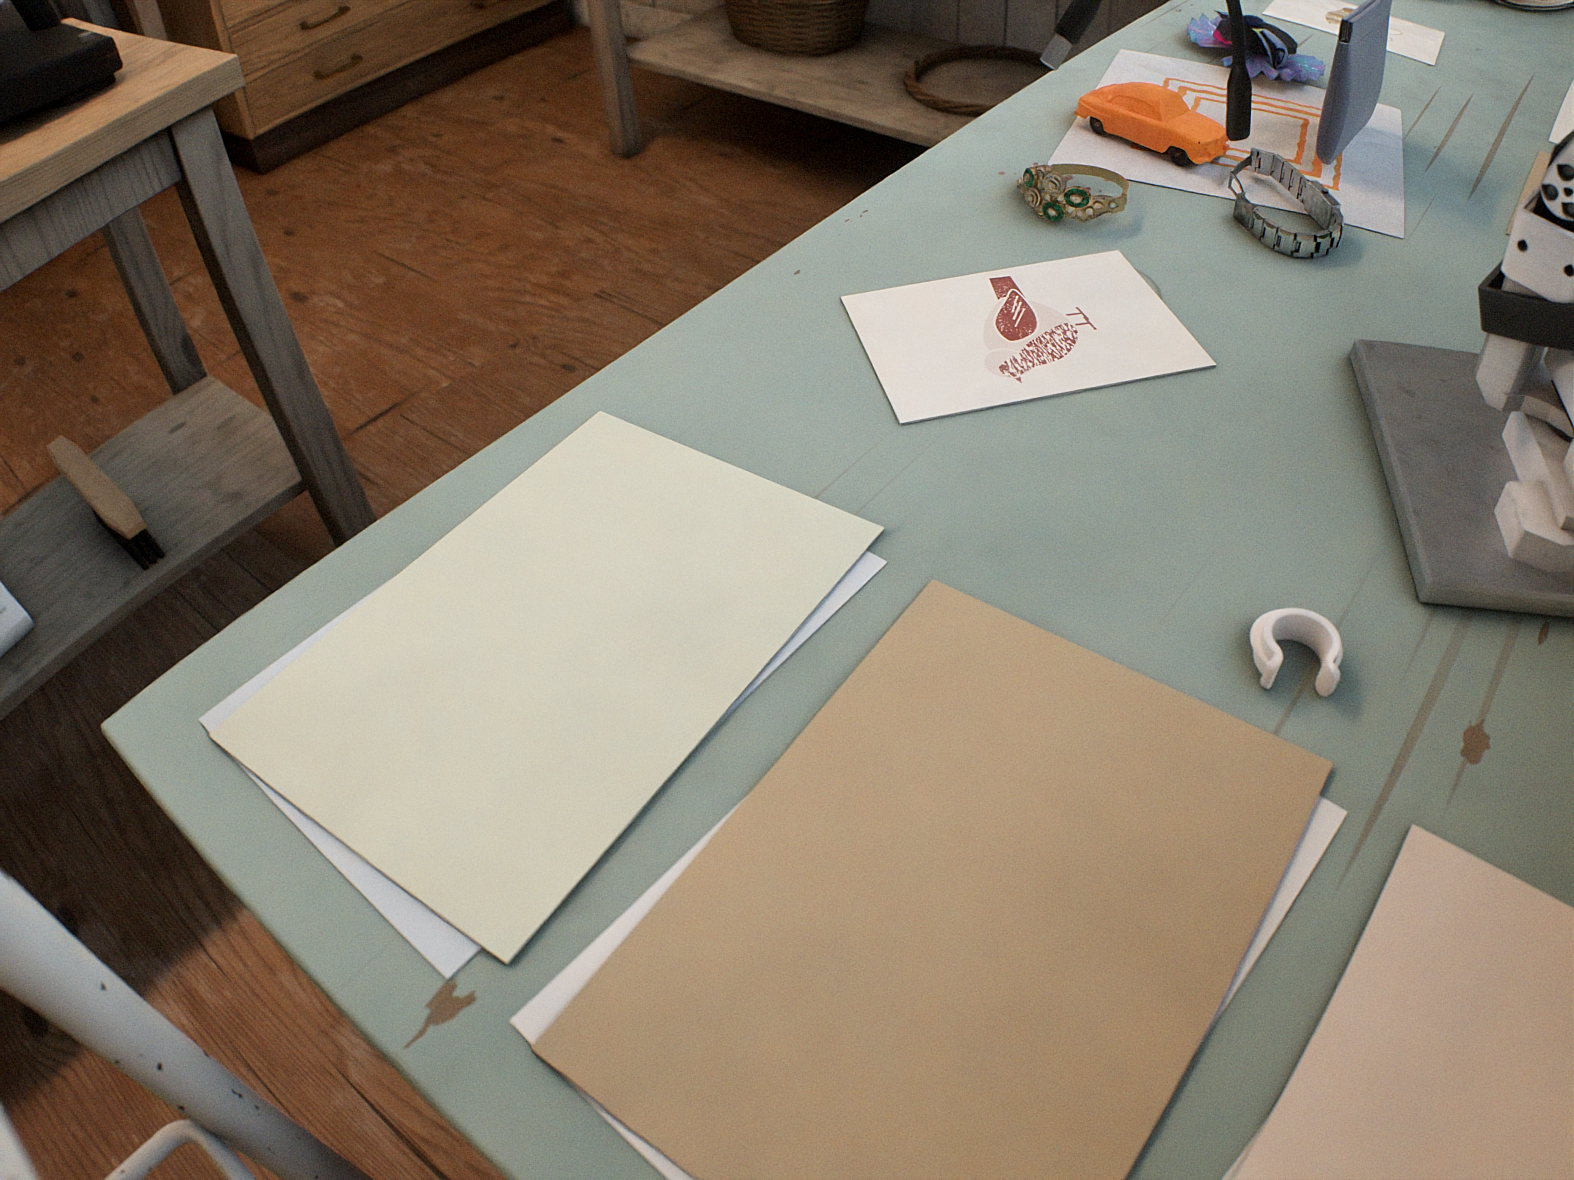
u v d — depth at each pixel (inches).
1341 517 16.41
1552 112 27.59
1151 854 12.62
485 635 15.58
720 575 16.15
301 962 12.31
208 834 13.56
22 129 35.87
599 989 11.86
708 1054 11.31
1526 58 30.64
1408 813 12.81
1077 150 25.18
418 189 92.91
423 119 103.78
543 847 13.13
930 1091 10.91
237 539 62.85
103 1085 39.87
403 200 91.65
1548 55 30.79
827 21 83.92
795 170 91.01
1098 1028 11.24
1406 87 28.30
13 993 8.91
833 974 11.84
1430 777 13.13
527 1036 11.59
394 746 14.30
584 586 16.15
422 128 102.22
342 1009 11.92
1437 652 14.49
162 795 14.00
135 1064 10.24
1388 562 15.71
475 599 16.09
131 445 56.03
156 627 58.24
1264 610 15.22
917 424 18.52
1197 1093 10.74
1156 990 11.48
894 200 24.02
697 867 12.83
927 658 14.83
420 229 87.73
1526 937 11.31
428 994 11.99
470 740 14.30
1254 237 22.24
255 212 92.78
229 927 45.44
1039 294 20.98
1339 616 15.06
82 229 37.34
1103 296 20.81
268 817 13.72
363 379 73.34
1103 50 29.68
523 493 17.69
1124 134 25.03
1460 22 33.00
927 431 18.38
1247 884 12.26
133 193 38.48
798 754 13.86
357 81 100.24
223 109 94.22
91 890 46.63
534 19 114.13
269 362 46.62
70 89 36.39
